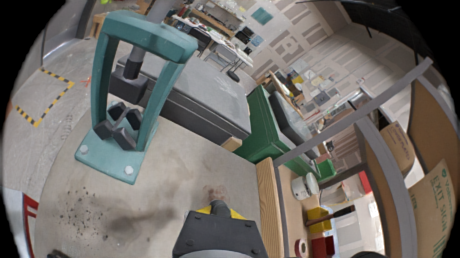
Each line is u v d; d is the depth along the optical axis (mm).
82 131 189
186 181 333
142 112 323
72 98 666
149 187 265
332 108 2520
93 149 190
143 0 1153
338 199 1842
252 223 129
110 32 70
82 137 187
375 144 250
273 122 547
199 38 1594
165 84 149
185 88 392
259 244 98
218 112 451
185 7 1317
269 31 3173
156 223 241
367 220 1302
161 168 302
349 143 7422
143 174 267
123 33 79
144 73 311
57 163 128
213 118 471
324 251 407
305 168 672
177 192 304
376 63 1455
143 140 233
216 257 66
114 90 145
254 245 96
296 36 3162
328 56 2761
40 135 355
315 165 790
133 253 182
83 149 167
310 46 3359
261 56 3989
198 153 397
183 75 417
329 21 2289
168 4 73
